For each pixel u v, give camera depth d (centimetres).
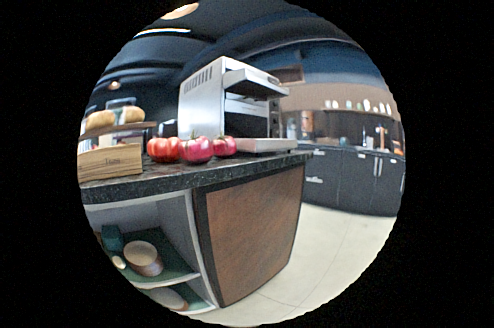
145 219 64.8
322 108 220.2
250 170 43.9
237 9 127.5
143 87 414.9
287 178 65.6
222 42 225.7
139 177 25.0
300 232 146.3
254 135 86.7
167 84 452.1
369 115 170.3
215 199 40.2
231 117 98.5
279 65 285.0
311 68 234.8
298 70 255.8
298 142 227.1
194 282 54.5
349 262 74.8
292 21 127.7
